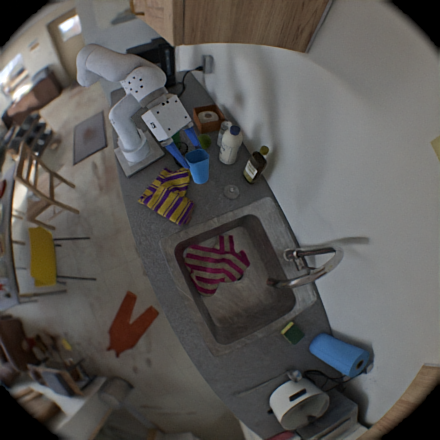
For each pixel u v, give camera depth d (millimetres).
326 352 437
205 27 156
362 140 261
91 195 1526
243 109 648
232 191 678
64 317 1107
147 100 318
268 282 405
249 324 635
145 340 1211
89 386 725
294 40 205
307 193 522
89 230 1427
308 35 187
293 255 582
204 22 145
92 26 564
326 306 593
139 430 673
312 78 288
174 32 151
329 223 468
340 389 451
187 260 768
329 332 573
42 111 1844
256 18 149
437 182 116
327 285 559
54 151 1616
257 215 688
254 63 428
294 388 412
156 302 1337
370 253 334
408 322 188
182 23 138
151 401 955
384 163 231
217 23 152
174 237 627
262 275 790
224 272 746
